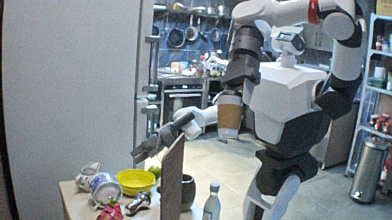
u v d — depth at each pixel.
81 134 1.299
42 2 1.066
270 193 1.109
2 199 1.001
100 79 1.284
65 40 1.160
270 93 1.005
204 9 4.779
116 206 0.798
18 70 1.087
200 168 3.536
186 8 4.417
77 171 1.329
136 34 1.314
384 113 3.425
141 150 1.187
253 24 0.806
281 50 1.026
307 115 0.968
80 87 1.246
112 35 1.260
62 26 1.138
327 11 0.655
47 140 1.222
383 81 3.069
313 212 2.700
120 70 1.321
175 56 4.743
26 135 1.167
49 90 1.178
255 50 0.775
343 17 0.634
